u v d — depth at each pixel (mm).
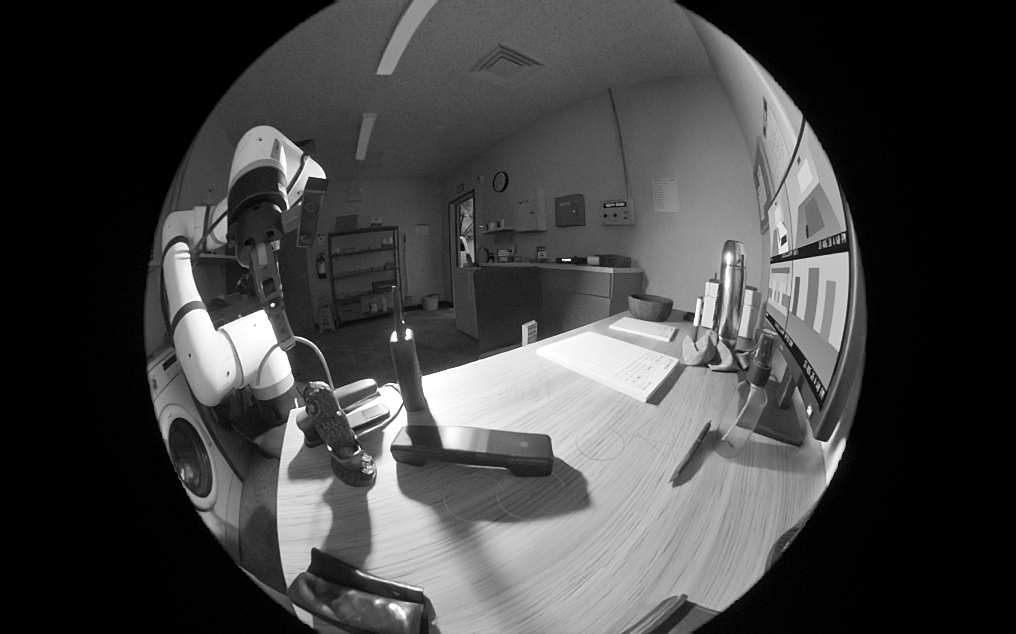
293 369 1655
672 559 75
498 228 2679
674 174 1165
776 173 264
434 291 4733
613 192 1642
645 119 1136
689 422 242
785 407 151
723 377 328
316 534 92
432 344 2664
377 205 3590
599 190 1742
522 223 2408
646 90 970
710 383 321
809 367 75
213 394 134
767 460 109
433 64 943
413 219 4104
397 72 929
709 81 460
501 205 2857
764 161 327
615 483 182
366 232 3574
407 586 72
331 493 148
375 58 658
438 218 4414
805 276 99
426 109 1635
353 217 3087
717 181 905
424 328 3294
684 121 885
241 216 112
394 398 348
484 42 751
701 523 96
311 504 123
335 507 133
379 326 3445
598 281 1384
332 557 71
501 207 2865
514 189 2597
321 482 157
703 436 196
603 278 1350
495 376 429
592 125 1543
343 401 243
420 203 4099
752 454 135
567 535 134
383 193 3590
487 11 407
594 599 65
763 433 149
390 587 66
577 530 137
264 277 131
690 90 665
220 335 183
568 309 1626
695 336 519
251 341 259
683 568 60
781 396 165
